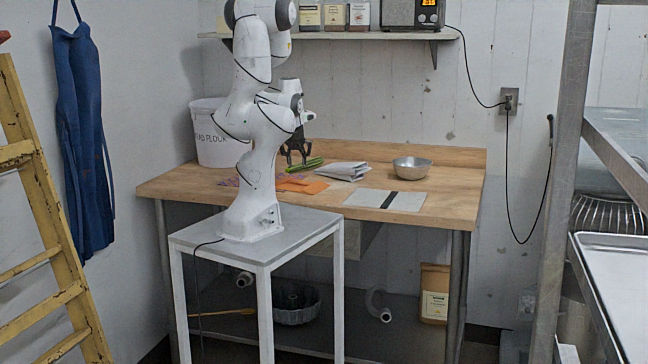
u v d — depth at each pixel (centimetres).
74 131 193.2
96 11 205.9
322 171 240.8
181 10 257.7
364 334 244.2
